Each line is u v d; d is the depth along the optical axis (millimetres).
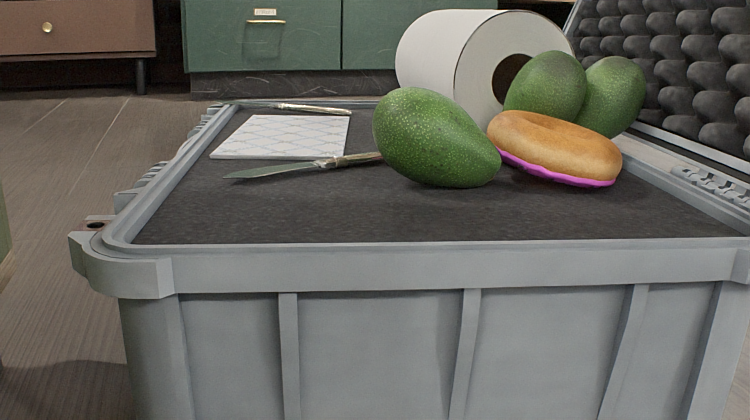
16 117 1532
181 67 2311
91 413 405
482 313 318
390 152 399
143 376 312
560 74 475
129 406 415
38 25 1720
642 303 315
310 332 313
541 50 530
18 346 482
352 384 328
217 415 328
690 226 357
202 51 1751
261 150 508
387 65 1938
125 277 276
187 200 385
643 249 302
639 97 501
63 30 1746
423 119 386
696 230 350
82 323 524
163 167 439
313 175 449
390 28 1901
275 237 326
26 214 799
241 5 1742
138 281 277
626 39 590
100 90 2058
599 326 328
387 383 330
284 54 1827
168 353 303
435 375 331
